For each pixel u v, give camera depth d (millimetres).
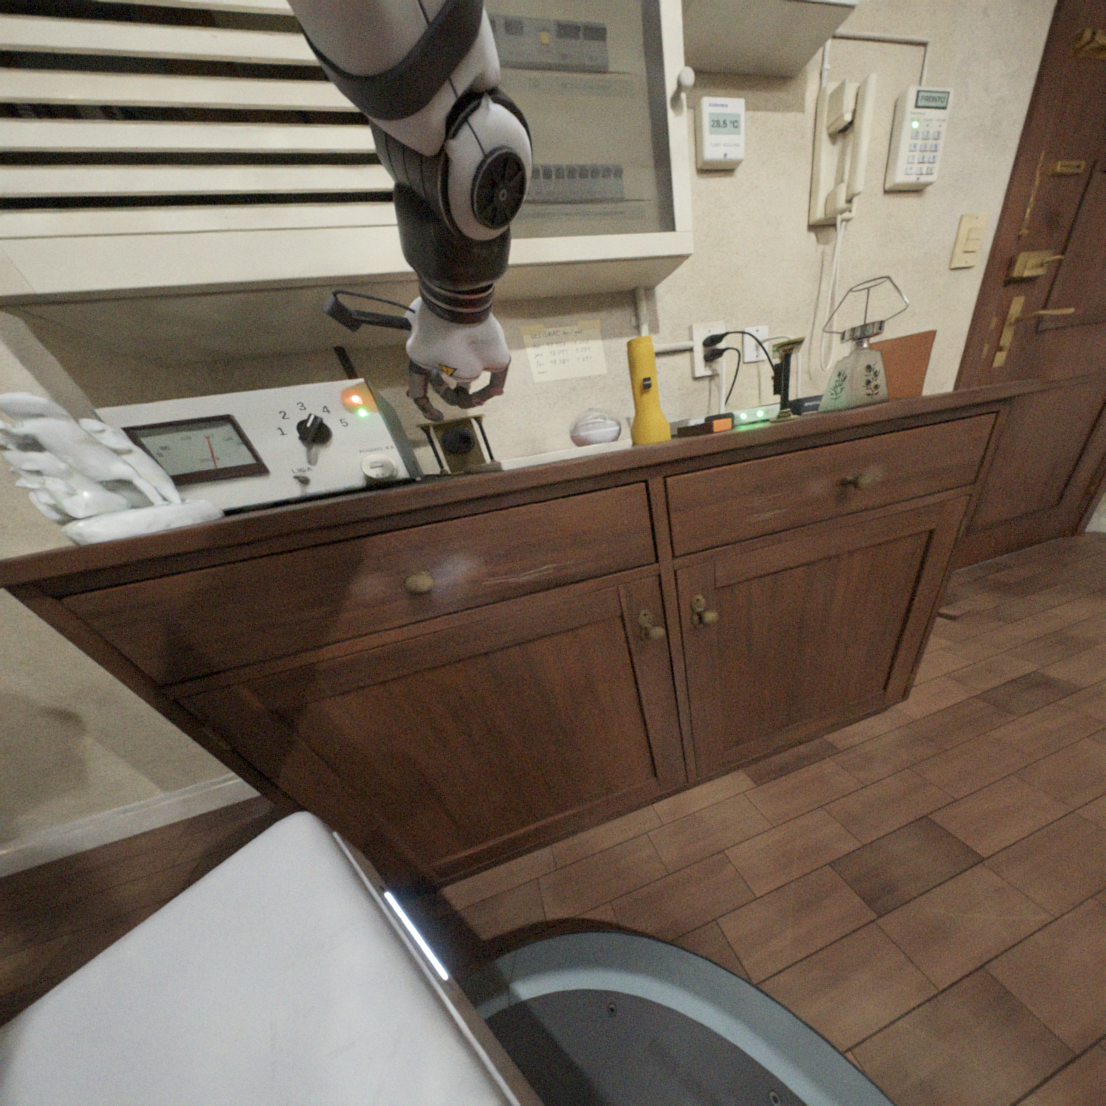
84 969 122
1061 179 763
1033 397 1024
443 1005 108
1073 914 443
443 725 417
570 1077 272
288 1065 94
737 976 347
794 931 469
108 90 278
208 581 279
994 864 500
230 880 143
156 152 325
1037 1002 386
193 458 352
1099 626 912
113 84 279
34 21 261
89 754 694
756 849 565
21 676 607
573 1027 295
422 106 150
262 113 422
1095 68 686
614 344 650
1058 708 712
